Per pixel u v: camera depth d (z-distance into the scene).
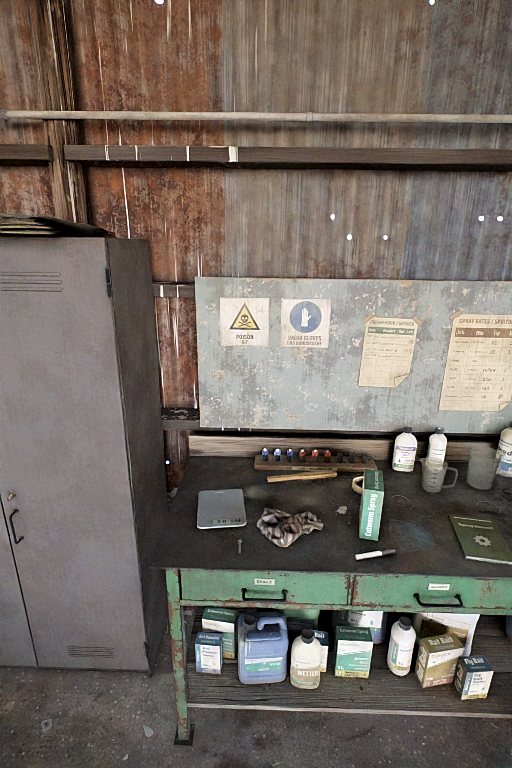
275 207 1.691
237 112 1.452
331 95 1.570
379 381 1.742
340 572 1.218
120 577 1.562
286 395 1.774
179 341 1.886
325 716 1.626
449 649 1.498
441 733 1.575
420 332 1.672
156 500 1.776
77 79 1.566
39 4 1.389
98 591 1.587
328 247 1.736
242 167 1.617
